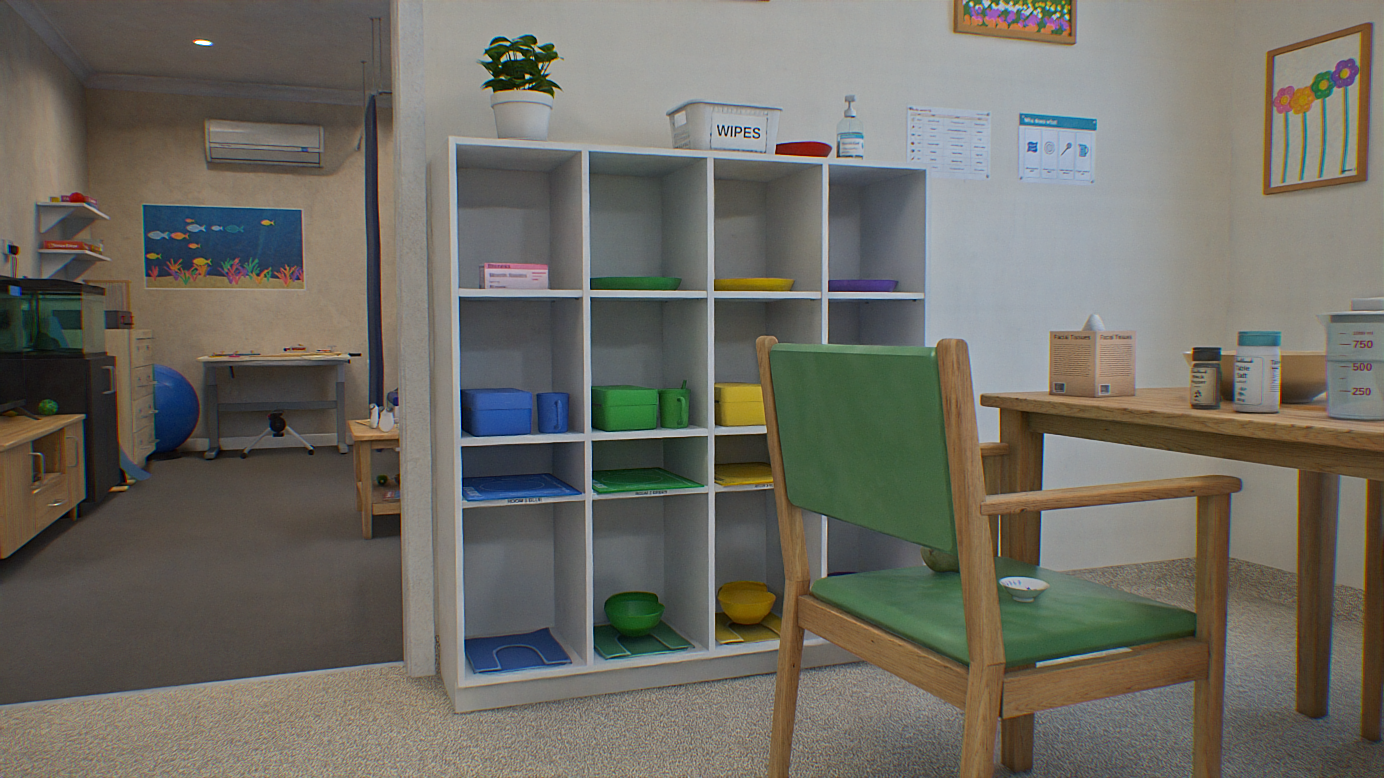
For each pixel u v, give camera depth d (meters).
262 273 7.791
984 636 1.387
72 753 2.201
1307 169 3.242
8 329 4.452
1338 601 3.187
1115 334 1.976
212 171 7.641
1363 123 3.057
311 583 3.662
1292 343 3.320
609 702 2.485
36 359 4.874
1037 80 3.241
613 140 2.788
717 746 2.221
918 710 2.424
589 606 2.453
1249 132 3.452
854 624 1.693
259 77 7.441
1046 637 1.499
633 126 2.805
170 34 6.347
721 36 2.878
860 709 2.432
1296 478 3.318
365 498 4.399
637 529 2.847
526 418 2.406
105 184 7.409
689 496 2.670
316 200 7.895
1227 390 1.840
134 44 6.565
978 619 1.386
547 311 2.731
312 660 2.811
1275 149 3.347
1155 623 1.577
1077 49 3.286
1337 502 2.336
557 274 2.653
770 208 2.899
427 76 2.616
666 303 2.805
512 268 2.419
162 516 4.990
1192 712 2.403
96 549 4.246
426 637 2.669
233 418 7.776
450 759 2.161
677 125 2.723
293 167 7.827
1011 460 2.052
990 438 3.250
